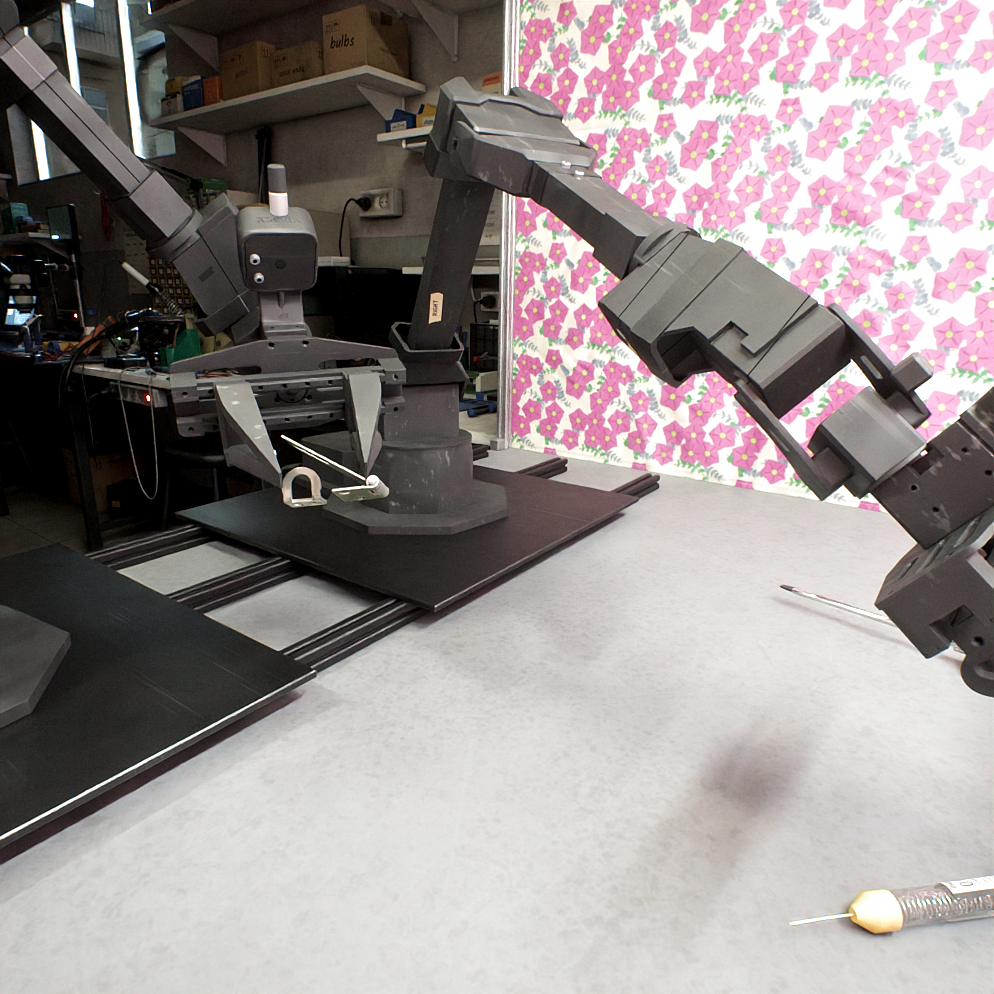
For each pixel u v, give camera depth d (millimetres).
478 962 282
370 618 532
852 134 804
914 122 767
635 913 305
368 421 415
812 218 850
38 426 4322
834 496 912
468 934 294
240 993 267
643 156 955
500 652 526
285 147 2422
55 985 267
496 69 1867
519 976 276
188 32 2426
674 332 338
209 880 318
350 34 1870
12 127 3661
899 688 484
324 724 435
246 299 501
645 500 914
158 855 331
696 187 923
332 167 2310
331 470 832
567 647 535
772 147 858
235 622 565
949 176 760
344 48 1892
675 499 920
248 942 288
